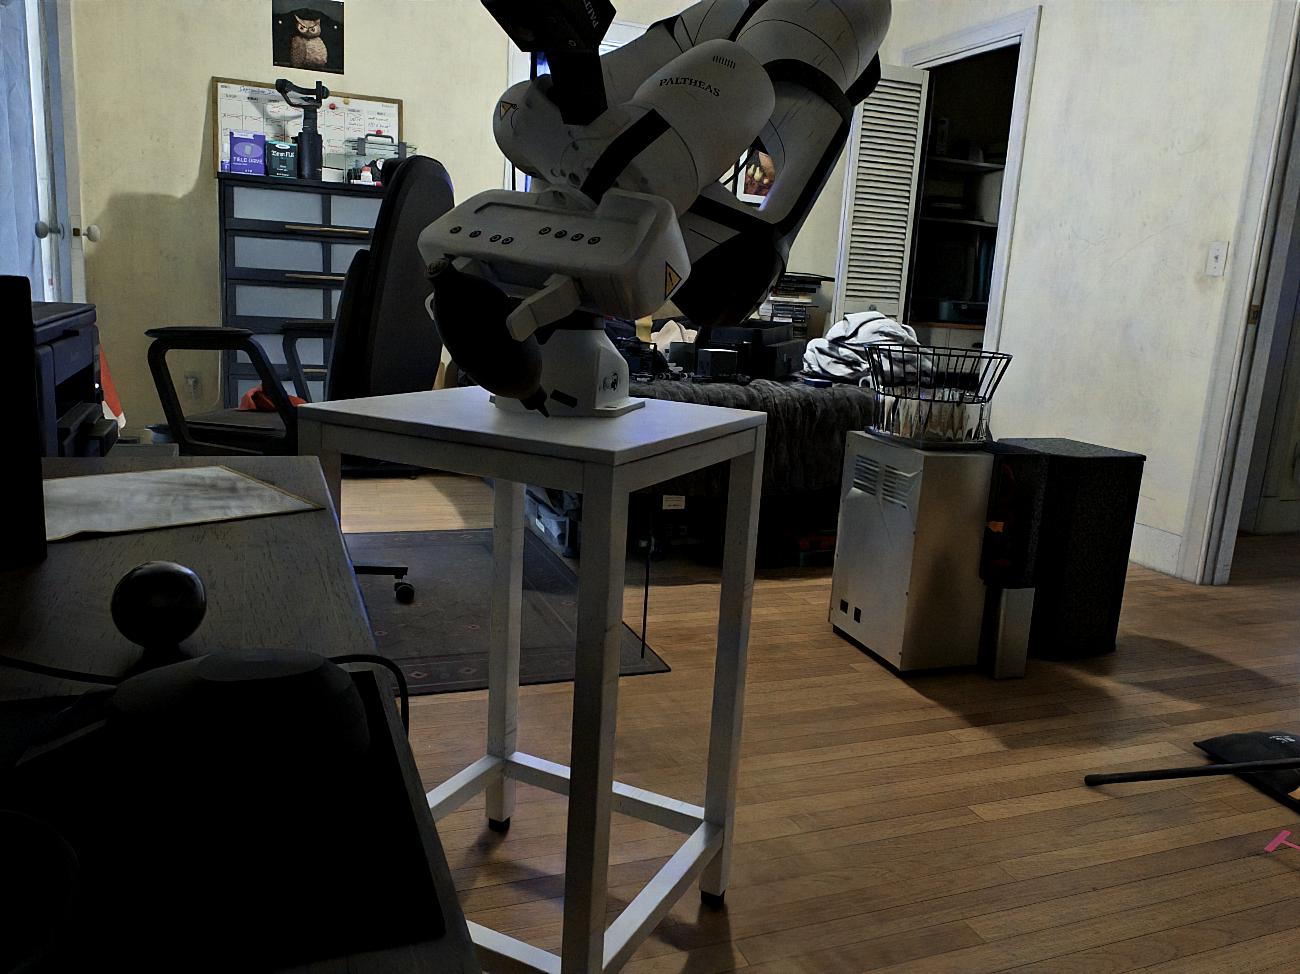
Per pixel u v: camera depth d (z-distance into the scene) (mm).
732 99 717
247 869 300
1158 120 3649
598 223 644
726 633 1437
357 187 4079
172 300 4366
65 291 2827
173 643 464
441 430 1098
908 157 4964
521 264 637
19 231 2687
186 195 4303
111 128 4152
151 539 646
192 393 4377
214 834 317
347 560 628
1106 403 3896
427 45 4532
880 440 2543
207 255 4380
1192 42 3512
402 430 1122
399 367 2407
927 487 2381
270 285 4040
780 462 3260
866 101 4827
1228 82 3385
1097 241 3923
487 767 1622
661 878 1349
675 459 1144
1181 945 1499
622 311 608
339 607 541
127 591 451
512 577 1598
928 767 2018
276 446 2224
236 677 340
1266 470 4348
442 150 4649
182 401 4463
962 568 2465
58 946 254
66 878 275
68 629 486
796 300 5200
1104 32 3873
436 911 286
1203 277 3487
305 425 1186
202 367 4465
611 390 1304
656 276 605
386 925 278
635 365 3281
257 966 263
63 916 262
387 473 4544
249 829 321
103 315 4282
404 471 4612
